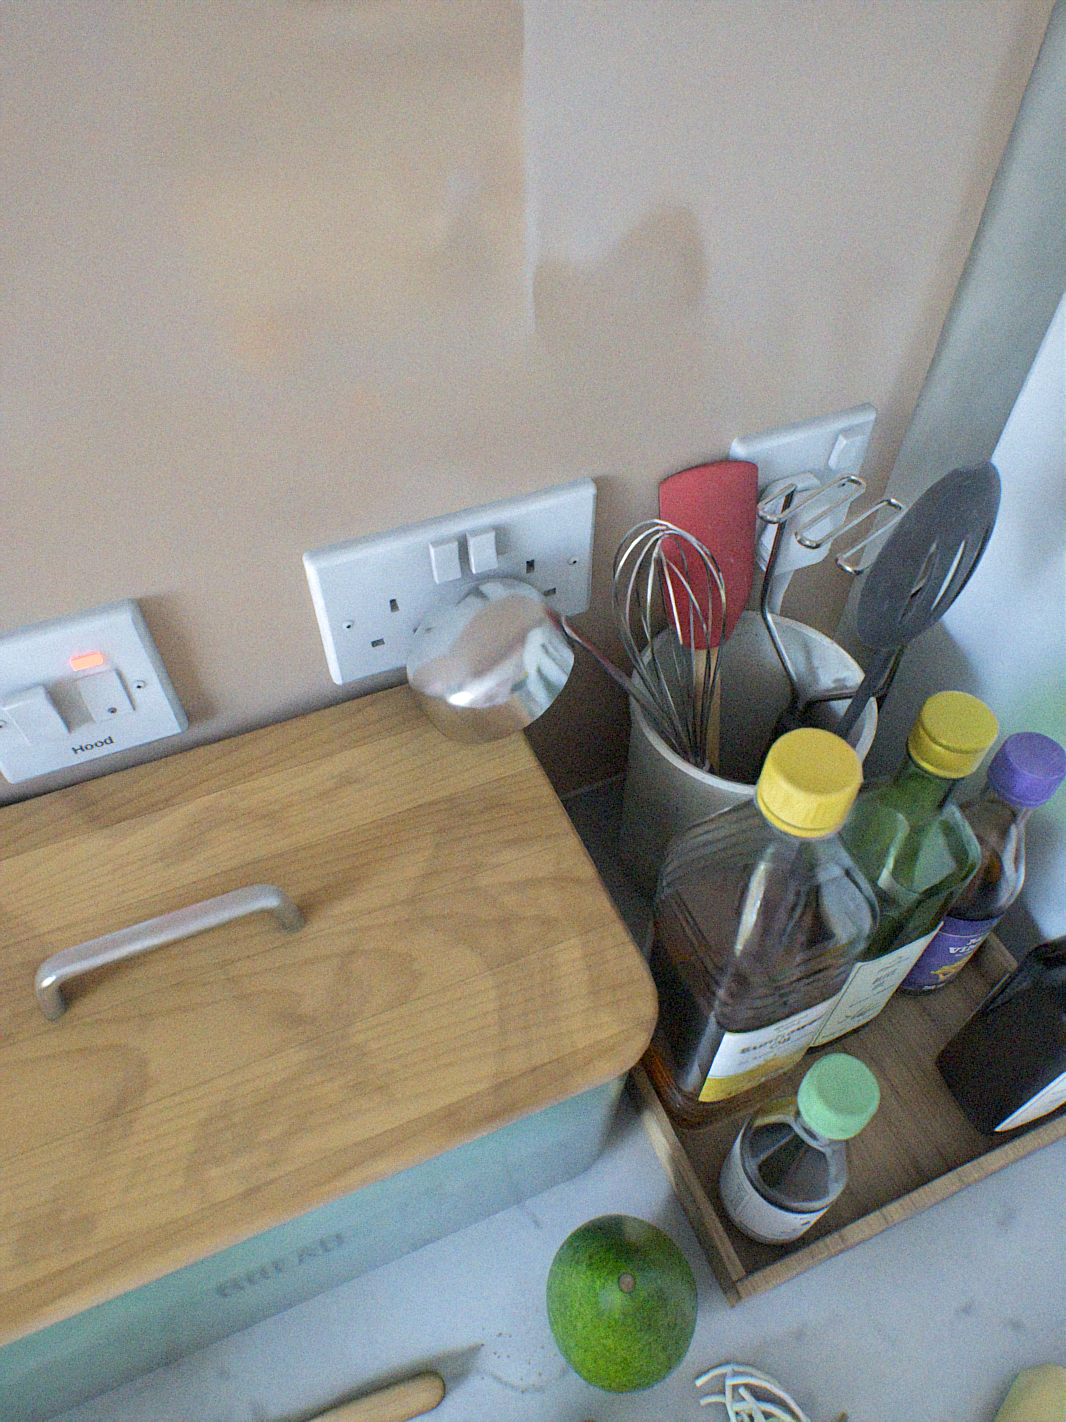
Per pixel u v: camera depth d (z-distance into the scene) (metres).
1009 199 0.460
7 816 0.453
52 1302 0.329
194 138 0.306
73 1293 0.331
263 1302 0.453
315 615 0.470
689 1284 0.430
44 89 0.282
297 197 0.330
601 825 0.671
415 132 0.330
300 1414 0.461
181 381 0.361
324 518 0.431
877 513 0.599
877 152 0.407
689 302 0.425
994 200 0.457
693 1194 0.493
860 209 0.425
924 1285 0.495
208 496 0.400
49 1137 0.362
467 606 0.454
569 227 0.377
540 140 0.349
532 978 0.403
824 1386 0.468
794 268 0.434
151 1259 0.337
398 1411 0.455
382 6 0.300
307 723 0.488
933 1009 0.583
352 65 0.308
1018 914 0.617
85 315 0.331
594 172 0.365
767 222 0.411
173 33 0.284
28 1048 0.384
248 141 0.312
